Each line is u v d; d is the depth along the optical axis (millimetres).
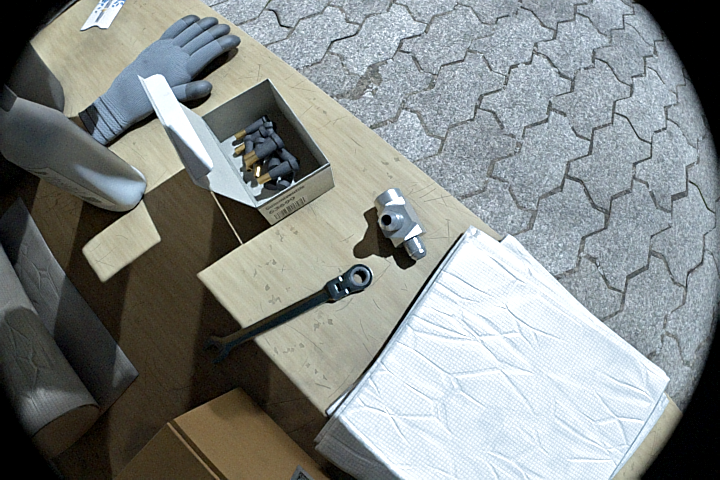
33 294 330
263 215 311
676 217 586
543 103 661
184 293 326
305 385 300
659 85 671
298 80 388
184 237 342
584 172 617
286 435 286
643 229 583
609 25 722
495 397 279
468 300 302
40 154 230
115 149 375
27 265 340
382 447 271
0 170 331
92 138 279
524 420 272
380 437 274
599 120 648
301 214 344
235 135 354
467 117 656
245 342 312
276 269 329
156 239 342
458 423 275
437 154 639
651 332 533
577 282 562
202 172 219
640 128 640
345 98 679
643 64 689
